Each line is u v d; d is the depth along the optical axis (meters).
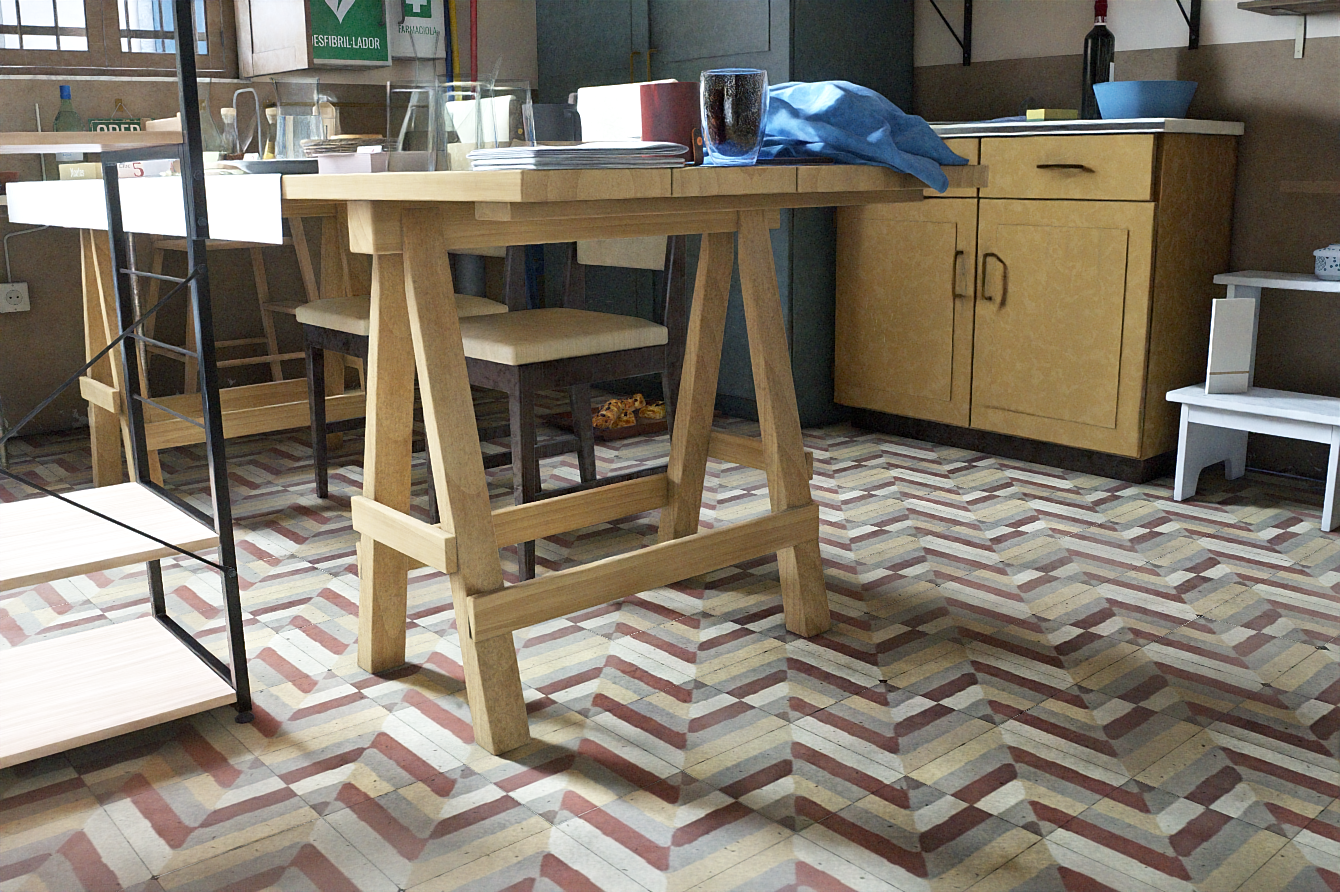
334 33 3.785
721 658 1.864
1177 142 2.642
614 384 4.087
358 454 3.247
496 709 1.564
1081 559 2.299
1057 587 2.149
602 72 3.814
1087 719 1.634
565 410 3.797
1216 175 2.790
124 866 1.308
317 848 1.347
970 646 1.894
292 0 3.532
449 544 1.536
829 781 1.484
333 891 1.264
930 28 3.476
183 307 3.814
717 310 2.032
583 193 1.236
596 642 1.936
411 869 1.305
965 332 3.066
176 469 3.109
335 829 1.386
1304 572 2.197
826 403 3.523
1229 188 2.845
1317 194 2.731
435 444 1.546
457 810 1.427
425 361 1.533
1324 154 2.704
